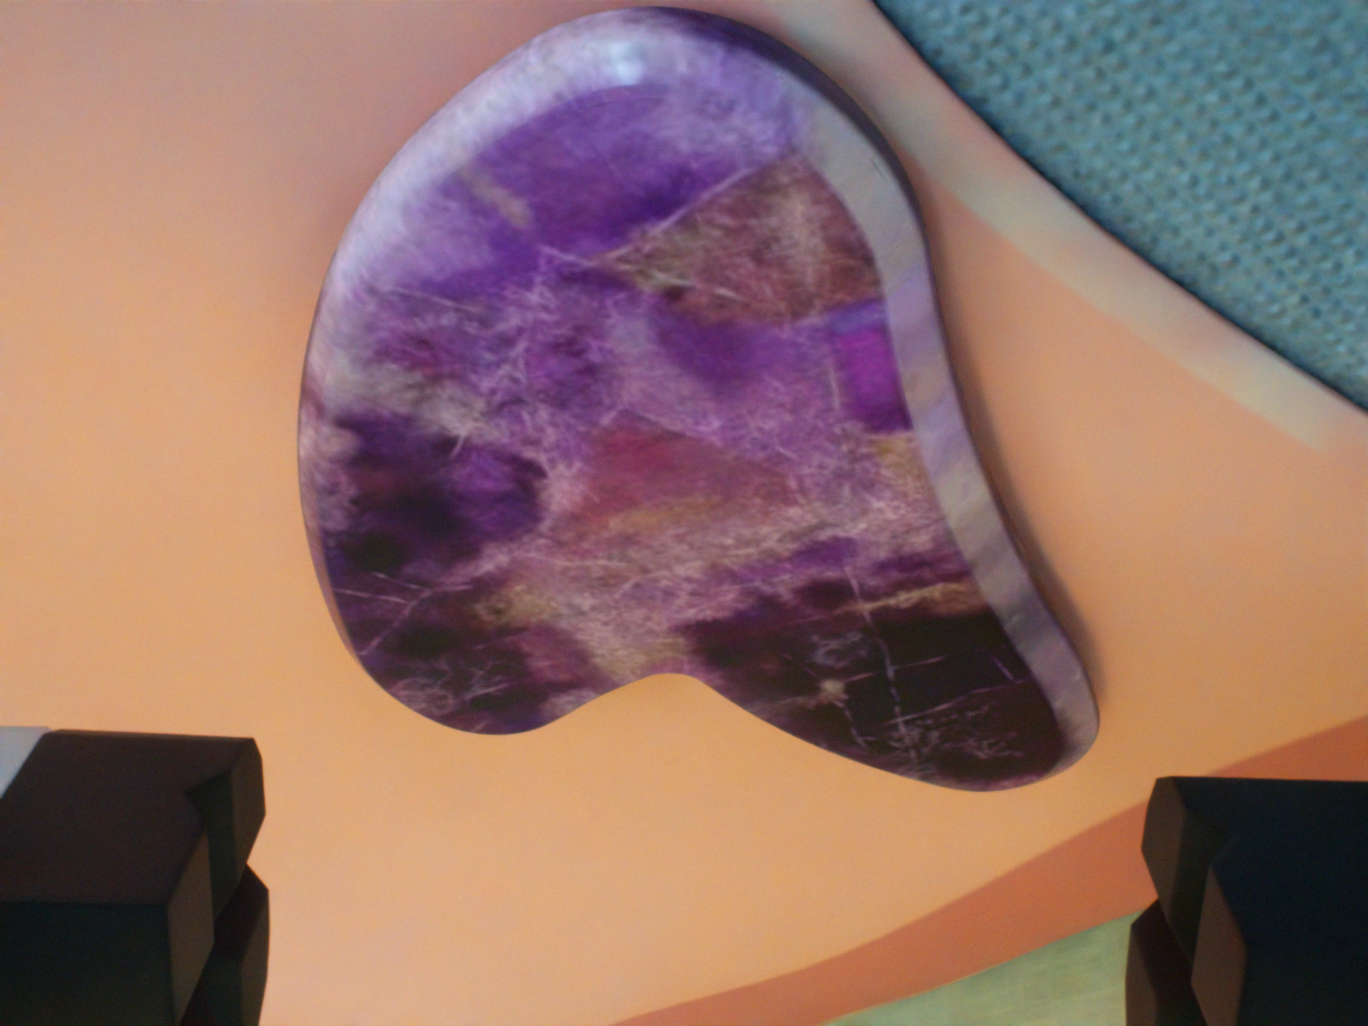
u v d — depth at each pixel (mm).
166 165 126
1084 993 225
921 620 146
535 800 185
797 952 201
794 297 121
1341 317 131
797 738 174
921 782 177
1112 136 120
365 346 126
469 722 160
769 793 180
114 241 131
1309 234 125
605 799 183
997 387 136
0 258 134
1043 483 144
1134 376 134
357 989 217
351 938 208
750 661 152
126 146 125
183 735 97
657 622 148
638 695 170
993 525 140
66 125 124
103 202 129
